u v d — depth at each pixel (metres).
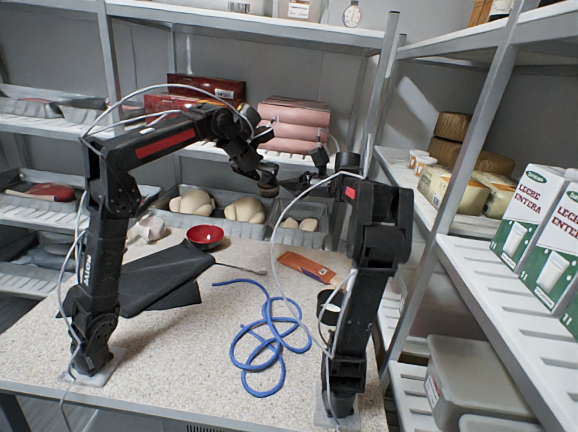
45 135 1.130
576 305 0.434
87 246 0.551
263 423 0.573
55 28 1.430
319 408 0.599
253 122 0.709
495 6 0.762
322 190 0.765
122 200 0.514
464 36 0.692
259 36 1.343
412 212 0.449
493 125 1.393
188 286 0.878
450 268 0.613
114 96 1.042
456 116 1.176
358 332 0.519
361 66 1.357
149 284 0.853
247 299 0.865
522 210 0.565
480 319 0.496
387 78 1.405
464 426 0.569
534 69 1.126
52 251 1.678
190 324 0.762
